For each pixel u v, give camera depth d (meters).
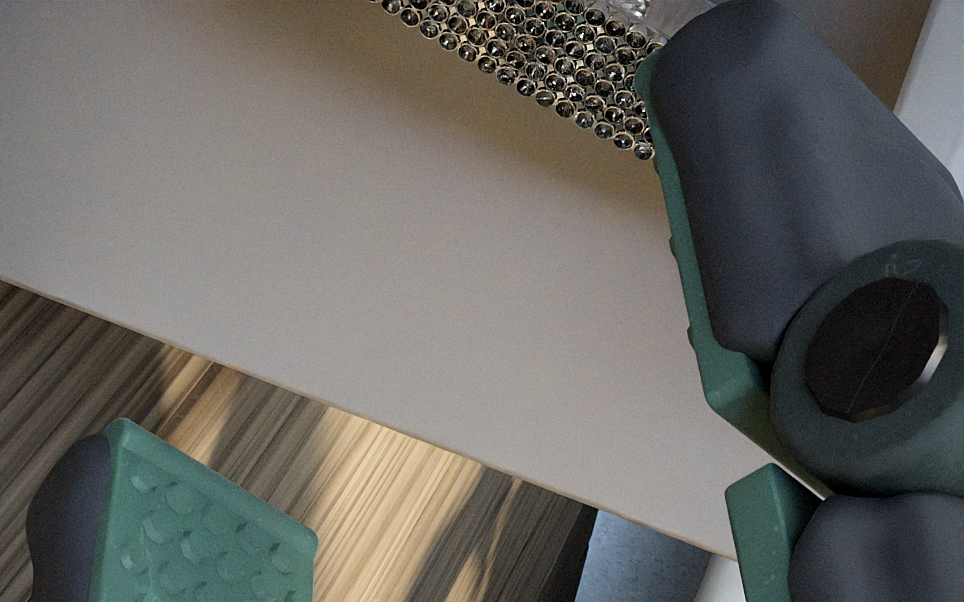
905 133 0.140
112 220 0.251
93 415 0.391
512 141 0.220
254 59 0.227
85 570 0.158
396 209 0.232
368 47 0.219
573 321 0.232
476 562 0.952
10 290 0.333
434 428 0.251
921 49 0.172
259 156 0.235
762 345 0.117
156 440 0.168
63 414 0.376
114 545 0.159
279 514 0.177
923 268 0.110
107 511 0.161
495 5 0.191
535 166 0.220
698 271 0.125
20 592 0.387
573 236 0.224
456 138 0.222
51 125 0.245
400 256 0.236
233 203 0.241
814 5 0.195
